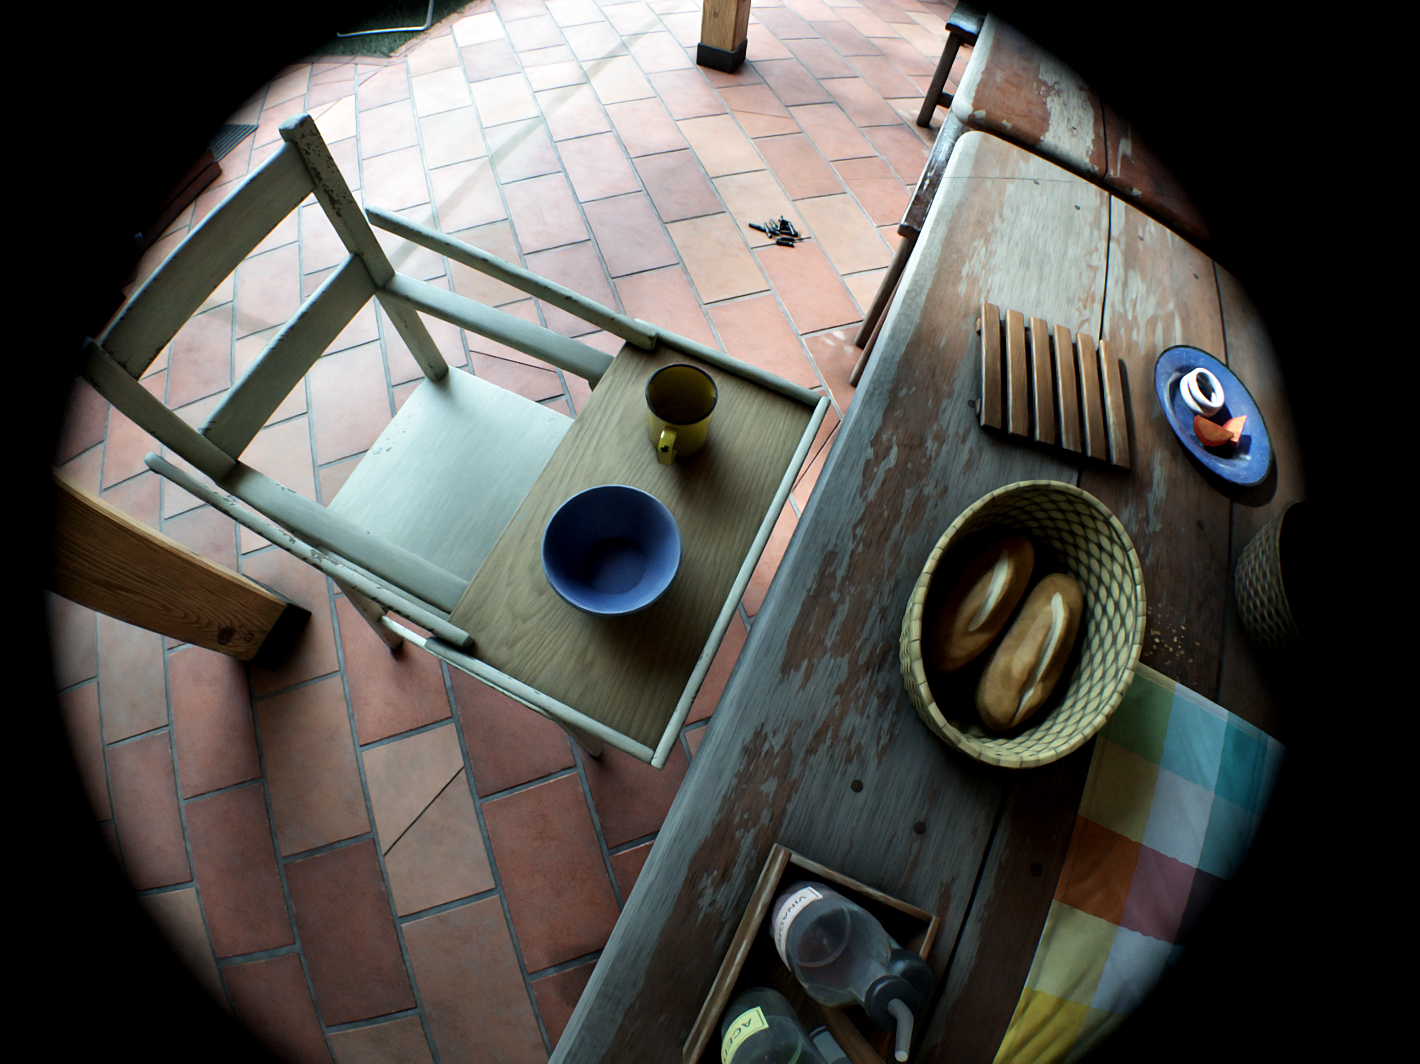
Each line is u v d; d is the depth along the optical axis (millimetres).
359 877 1068
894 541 518
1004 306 627
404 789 1131
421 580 522
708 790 439
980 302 626
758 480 557
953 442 558
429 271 1593
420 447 769
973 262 649
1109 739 464
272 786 1114
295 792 1114
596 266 1621
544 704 463
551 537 481
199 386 1435
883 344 598
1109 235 699
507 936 1050
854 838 432
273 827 1089
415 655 1224
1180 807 445
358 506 736
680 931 405
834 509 526
